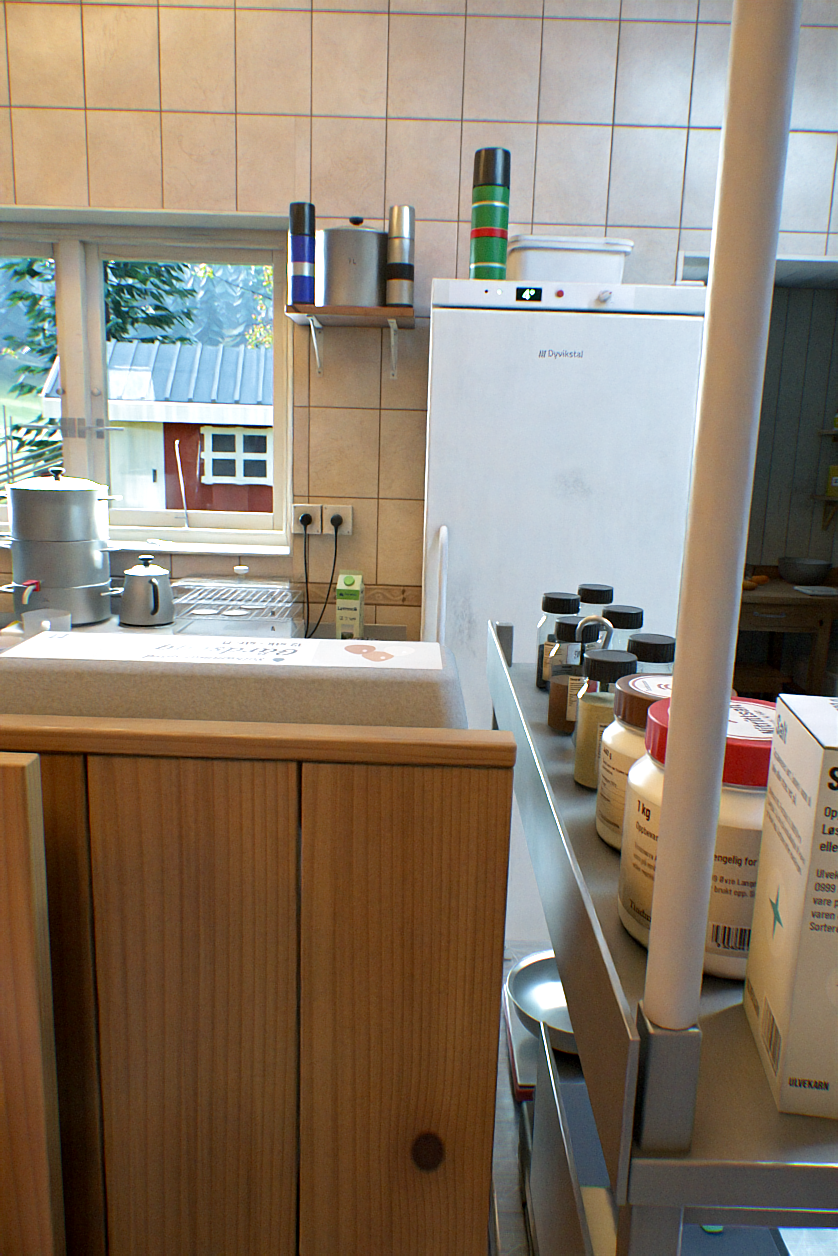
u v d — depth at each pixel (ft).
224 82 8.142
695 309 6.451
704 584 0.971
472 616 6.916
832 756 1.079
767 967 1.272
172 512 9.626
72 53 8.108
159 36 8.080
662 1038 1.075
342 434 8.747
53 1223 1.681
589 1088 1.282
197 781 1.656
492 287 6.434
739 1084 1.227
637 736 1.866
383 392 8.665
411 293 7.738
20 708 1.746
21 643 1.892
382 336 8.567
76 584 8.100
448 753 1.634
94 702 1.748
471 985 1.733
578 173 8.263
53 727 1.638
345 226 7.712
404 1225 1.842
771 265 0.912
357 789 1.656
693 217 8.328
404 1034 1.755
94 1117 1.799
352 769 1.649
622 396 6.582
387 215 8.350
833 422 15.056
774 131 0.880
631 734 1.879
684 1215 1.154
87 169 8.304
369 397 8.676
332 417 8.716
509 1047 3.087
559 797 2.207
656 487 6.709
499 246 6.771
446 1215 1.836
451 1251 1.853
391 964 1.726
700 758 1.006
